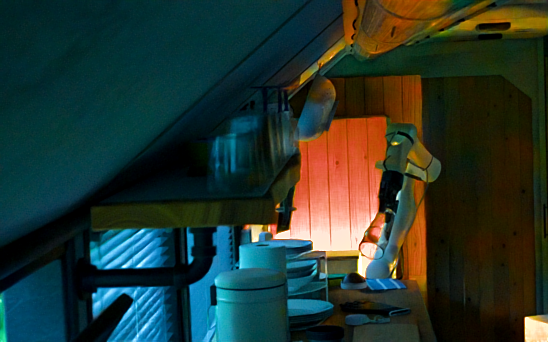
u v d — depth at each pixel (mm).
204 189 1731
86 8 618
